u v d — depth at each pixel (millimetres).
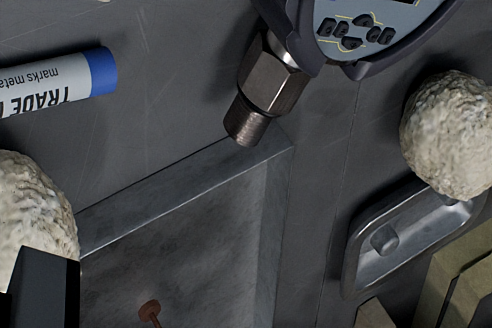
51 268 105
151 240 525
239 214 561
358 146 590
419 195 636
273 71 434
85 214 472
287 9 375
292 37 386
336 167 592
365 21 410
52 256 107
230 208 551
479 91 553
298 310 699
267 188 555
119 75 425
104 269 518
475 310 763
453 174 555
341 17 402
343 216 641
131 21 407
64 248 389
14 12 368
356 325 772
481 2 561
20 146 419
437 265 777
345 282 661
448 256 777
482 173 559
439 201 704
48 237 380
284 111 449
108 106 434
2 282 372
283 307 681
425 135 548
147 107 450
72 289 104
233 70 469
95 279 519
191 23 429
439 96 547
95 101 427
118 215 472
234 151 497
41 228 378
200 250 562
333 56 417
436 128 548
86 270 509
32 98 379
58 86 384
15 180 377
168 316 592
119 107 439
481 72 618
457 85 550
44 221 379
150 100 448
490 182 575
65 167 445
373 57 432
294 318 704
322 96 530
